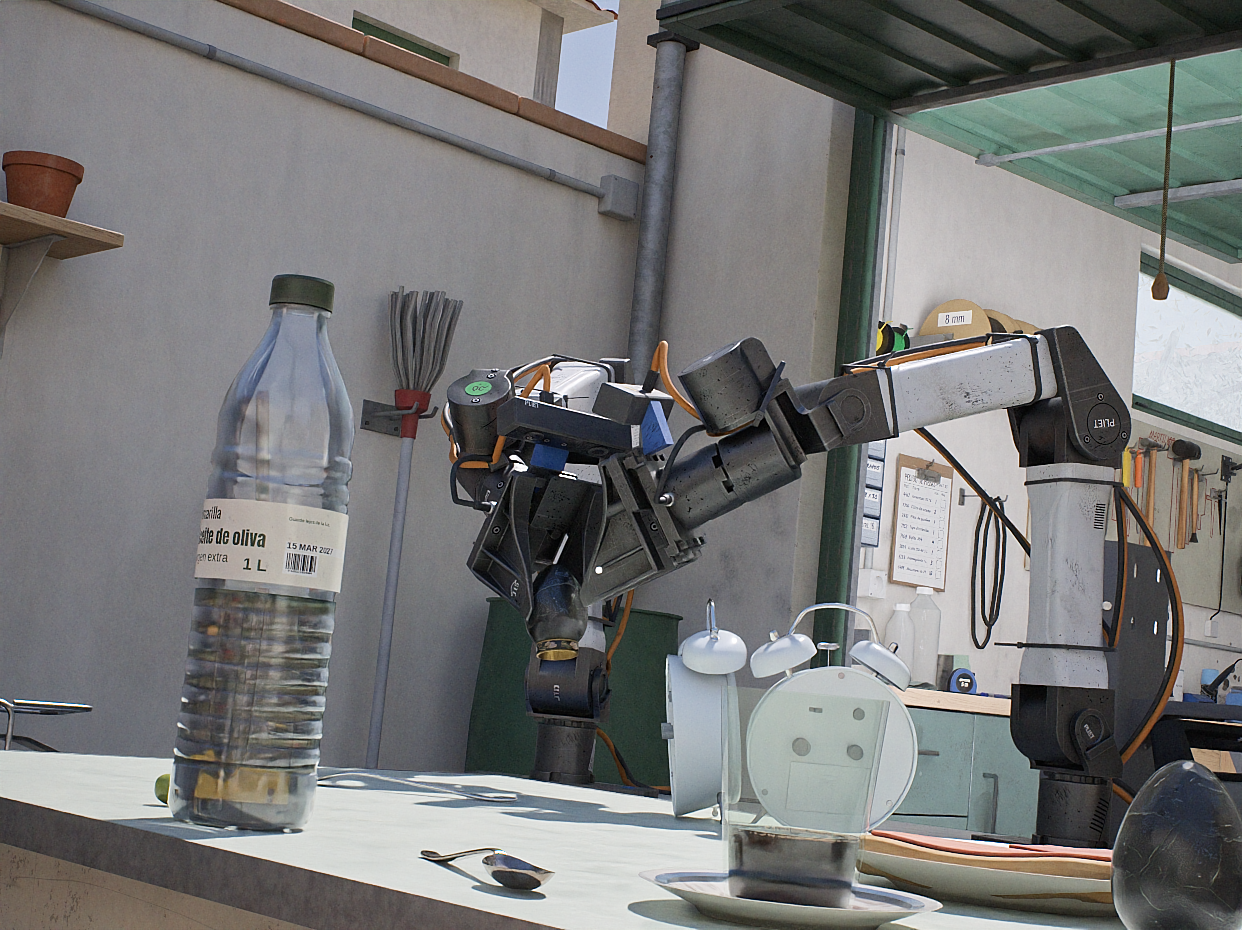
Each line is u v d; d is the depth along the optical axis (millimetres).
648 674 3294
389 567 3281
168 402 3074
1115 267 5266
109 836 866
